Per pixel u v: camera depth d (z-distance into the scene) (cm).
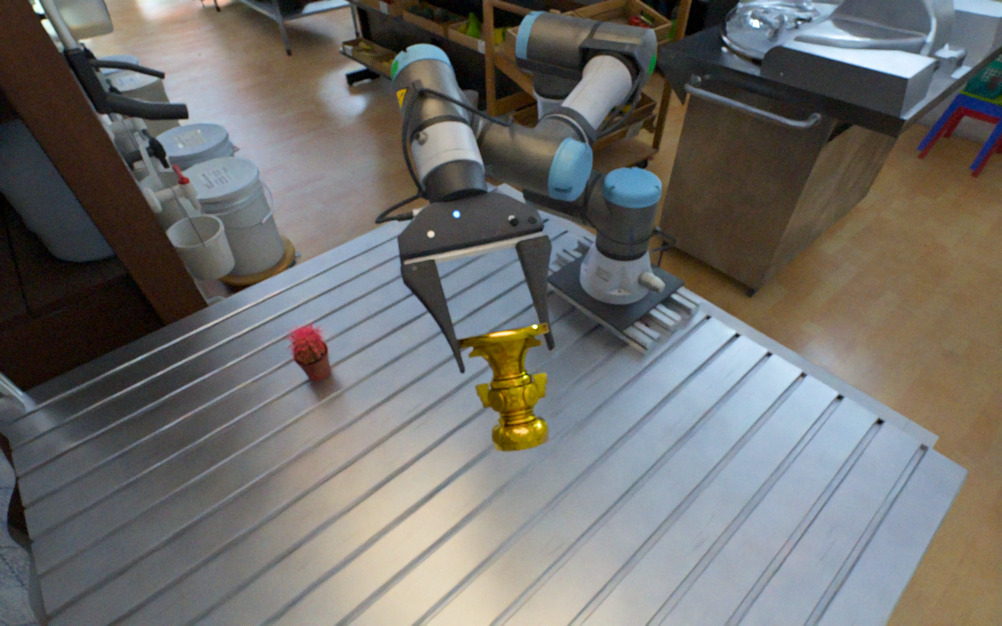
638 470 71.5
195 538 66.0
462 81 304.0
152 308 112.3
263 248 208.1
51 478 72.3
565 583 61.4
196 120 341.6
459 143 47.4
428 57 49.8
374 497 69.4
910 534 64.7
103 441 76.4
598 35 62.7
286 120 339.1
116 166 86.5
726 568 62.2
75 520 67.9
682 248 220.5
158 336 91.3
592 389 81.4
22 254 110.2
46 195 95.7
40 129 77.7
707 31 195.0
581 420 77.6
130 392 82.7
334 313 94.6
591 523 66.4
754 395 80.0
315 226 253.3
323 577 62.9
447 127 47.6
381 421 77.9
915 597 132.1
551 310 94.2
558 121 54.7
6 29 69.9
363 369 85.2
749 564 62.5
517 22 247.6
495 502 68.6
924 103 146.9
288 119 340.1
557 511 67.6
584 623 58.4
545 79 69.0
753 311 206.1
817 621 58.5
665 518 66.7
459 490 69.9
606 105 59.2
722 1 331.7
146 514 69.6
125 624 59.2
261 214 201.5
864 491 68.8
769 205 181.6
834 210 218.0
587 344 88.1
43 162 92.4
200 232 131.8
